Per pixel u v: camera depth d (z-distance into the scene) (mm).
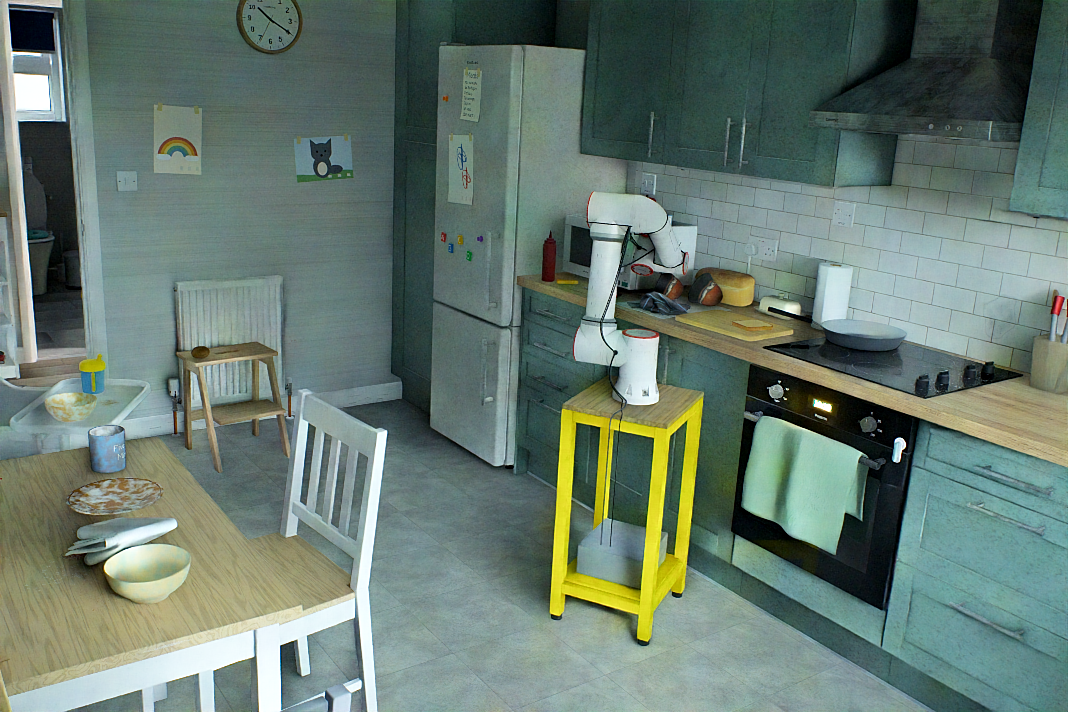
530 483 4263
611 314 3039
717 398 3261
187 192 4419
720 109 3464
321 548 3567
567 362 3925
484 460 4501
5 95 5229
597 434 3814
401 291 5058
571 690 2793
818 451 2800
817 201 3545
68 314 6782
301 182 4719
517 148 3983
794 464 2861
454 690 2765
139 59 4167
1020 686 2476
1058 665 2388
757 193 3776
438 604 3223
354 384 5158
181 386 4558
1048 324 2899
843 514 2759
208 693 2147
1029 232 2915
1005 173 2956
